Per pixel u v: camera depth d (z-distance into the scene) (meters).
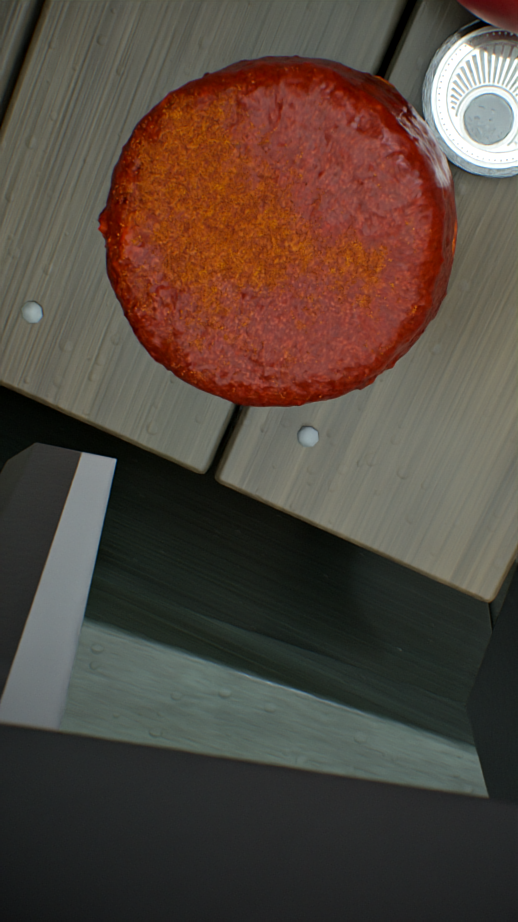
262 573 0.404
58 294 0.329
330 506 0.336
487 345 0.321
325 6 0.305
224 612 0.361
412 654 0.393
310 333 0.263
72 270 0.327
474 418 0.326
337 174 0.255
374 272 0.259
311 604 0.396
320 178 0.255
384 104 0.261
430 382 0.325
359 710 0.328
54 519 0.076
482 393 0.325
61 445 0.437
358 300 0.260
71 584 0.066
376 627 0.402
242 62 0.283
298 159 0.254
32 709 0.051
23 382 0.335
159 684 0.317
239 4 0.307
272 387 0.270
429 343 0.323
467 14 0.302
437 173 0.265
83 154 0.319
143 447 0.337
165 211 0.260
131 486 0.428
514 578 0.101
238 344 0.265
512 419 0.326
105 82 0.314
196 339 0.266
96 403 0.335
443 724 0.341
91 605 0.317
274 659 0.334
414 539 0.336
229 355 0.267
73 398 0.335
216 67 0.311
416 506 0.334
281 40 0.308
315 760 0.330
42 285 0.328
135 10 0.309
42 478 0.083
